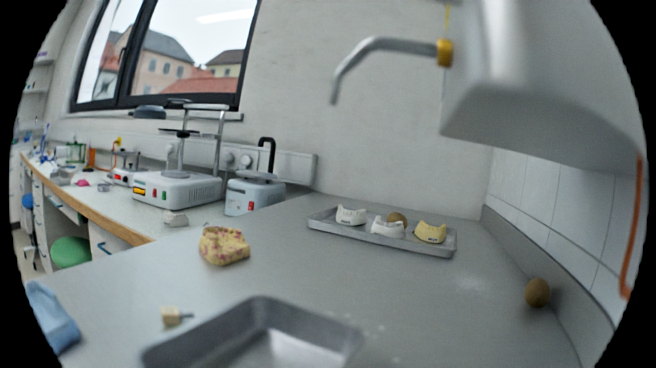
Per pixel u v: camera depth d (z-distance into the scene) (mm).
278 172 1122
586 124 99
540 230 450
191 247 427
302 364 218
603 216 227
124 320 206
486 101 133
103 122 1499
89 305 198
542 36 86
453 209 1018
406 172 1053
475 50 113
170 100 1048
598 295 191
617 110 74
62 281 204
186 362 177
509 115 148
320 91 1109
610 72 72
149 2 1477
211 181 1051
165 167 1342
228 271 375
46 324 100
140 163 1397
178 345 173
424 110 1017
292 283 376
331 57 1087
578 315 223
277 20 1131
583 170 303
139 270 311
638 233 119
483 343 258
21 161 1357
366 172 1090
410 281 426
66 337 120
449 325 301
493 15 98
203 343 197
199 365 186
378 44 244
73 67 1748
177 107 1447
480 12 106
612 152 121
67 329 129
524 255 498
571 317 241
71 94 1852
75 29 1782
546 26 84
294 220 690
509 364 211
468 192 998
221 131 1084
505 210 709
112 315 204
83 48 1786
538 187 494
